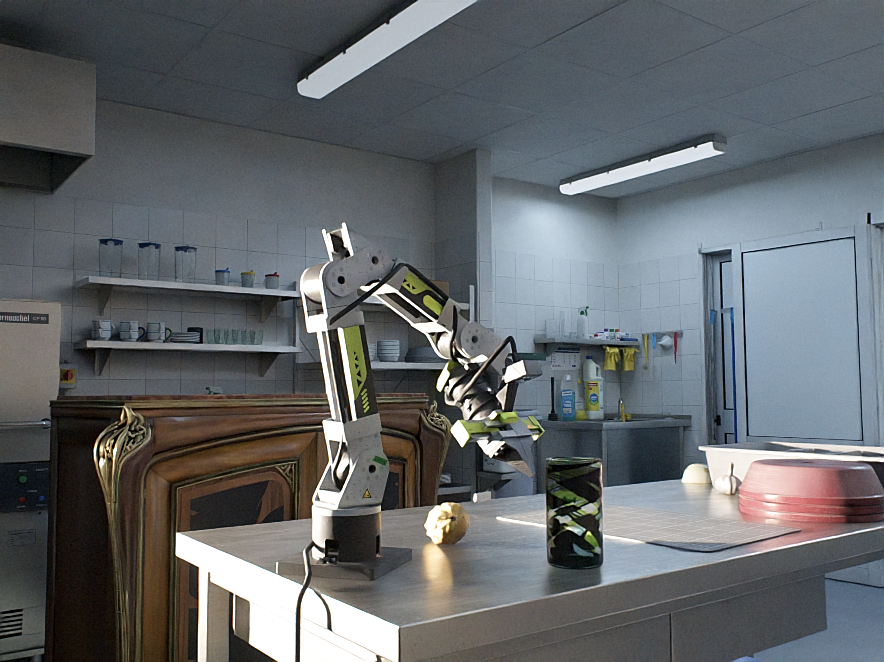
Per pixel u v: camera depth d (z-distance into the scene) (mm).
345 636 923
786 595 1346
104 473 1925
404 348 5121
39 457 3164
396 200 5151
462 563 1139
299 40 3450
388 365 4525
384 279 1120
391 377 5052
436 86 3979
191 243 4360
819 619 1399
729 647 1249
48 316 3212
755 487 1564
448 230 5192
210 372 4380
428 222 5287
